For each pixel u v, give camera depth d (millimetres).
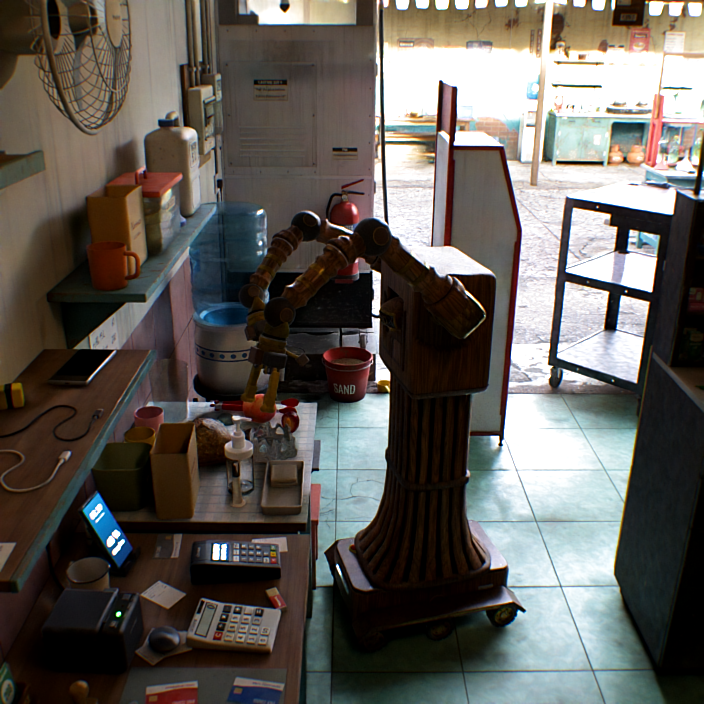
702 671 2347
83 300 1569
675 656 2268
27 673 1331
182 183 2174
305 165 3908
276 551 1616
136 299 1569
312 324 4228
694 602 2193
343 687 2293
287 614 1483
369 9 3638
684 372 2226
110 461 1865
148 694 1291
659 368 2326
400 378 2239
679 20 11508
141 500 1792
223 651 1390
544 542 2971
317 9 11450
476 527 2715
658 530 2318
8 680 1230
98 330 1892
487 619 2570
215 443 1983
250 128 3839
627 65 11731
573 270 4033
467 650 2437
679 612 2206
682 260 2166
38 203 1523
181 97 2831
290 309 1760
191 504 1765
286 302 1763
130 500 1781
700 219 2091
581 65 11754
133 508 1792
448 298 1933
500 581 2520
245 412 2190
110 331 1990
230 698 1286
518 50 11674
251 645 1385
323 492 3288
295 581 1574
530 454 3600
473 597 2474
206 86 2981
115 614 1340
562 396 4189
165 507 1760
